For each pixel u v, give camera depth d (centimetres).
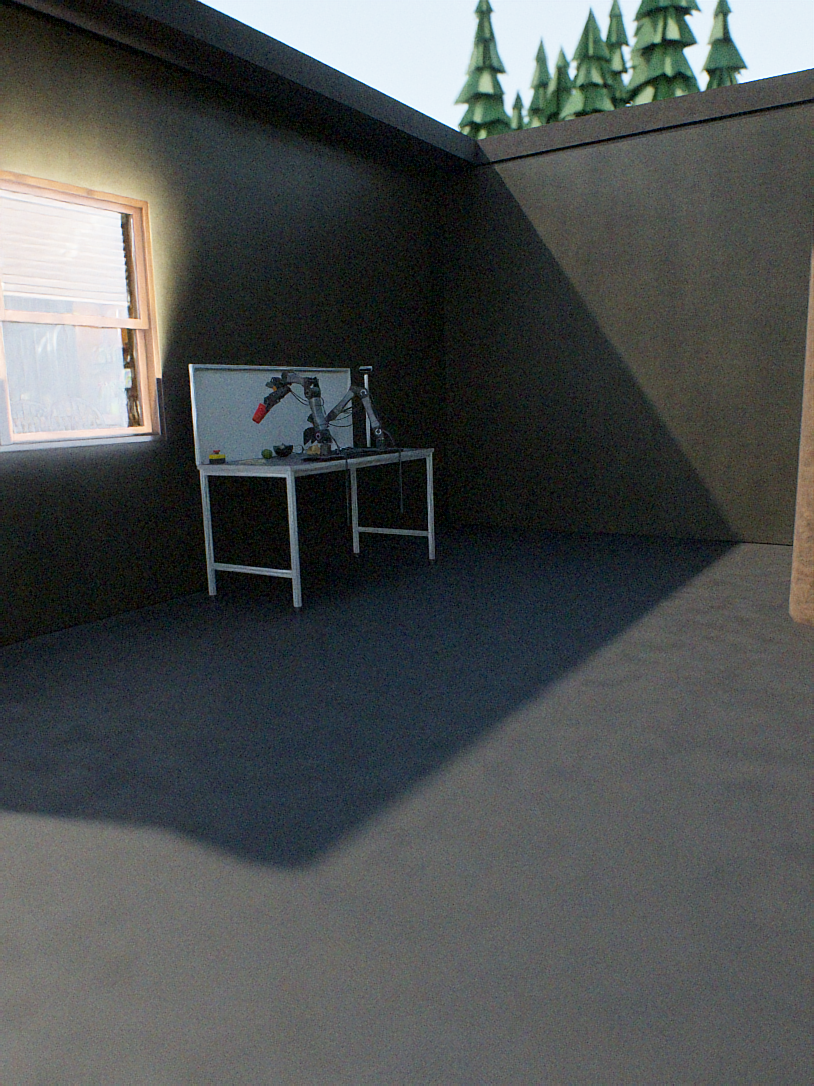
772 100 564.4
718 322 608.8
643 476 659.2
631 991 157.3
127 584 466.6
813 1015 148.9
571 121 643.5
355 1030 149.7
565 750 267.5
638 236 630.2
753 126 573.7
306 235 572.4
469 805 233.1
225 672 356.8
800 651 360.4
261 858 208.7
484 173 690.9
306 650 385.4
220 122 498.8
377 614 446.9
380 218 643.4
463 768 256.8
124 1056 144.6
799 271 573.4
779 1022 147.6
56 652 393.3
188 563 503.8
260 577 552.3
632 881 193.6
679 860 201.7
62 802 241.3
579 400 678.2
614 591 482.5
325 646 390.8
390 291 661.8
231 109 505.4
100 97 428.1
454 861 204.8
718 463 625.5
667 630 399.5
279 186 546.2
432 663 360.8
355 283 622.8
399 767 258.9
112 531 455.5
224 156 503.7
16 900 192.6
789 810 223.7
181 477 494.3
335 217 597.3
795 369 585.3
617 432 665.0
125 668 366.1
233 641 403.6
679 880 193.3
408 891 192.7
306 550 597.1
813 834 211.0
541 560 580.9
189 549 503.7
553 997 156.5
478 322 717.0
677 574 522.5
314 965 167.8
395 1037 147.7
